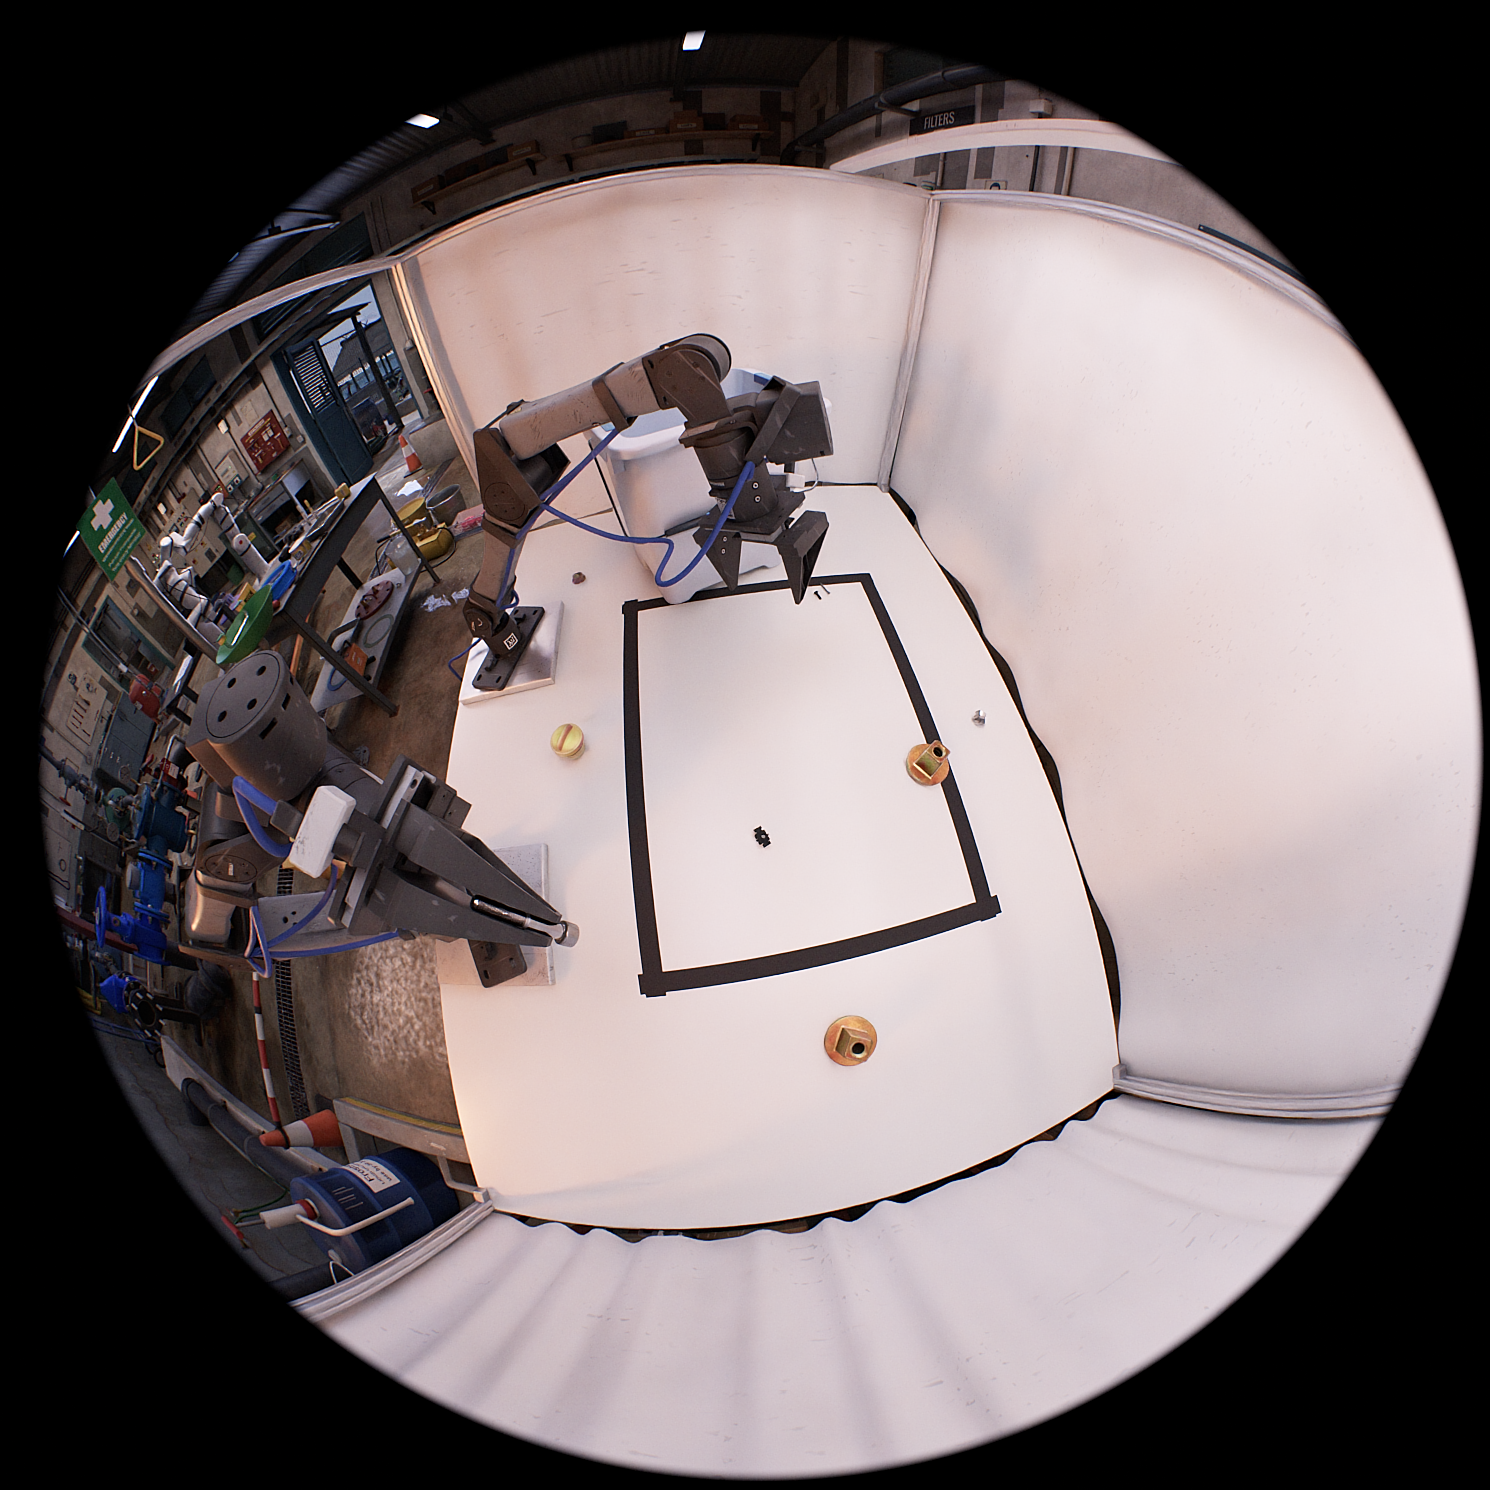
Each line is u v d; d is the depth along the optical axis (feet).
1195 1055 0.826
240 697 0.324
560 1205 1.039
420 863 0.530
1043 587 1.754
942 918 1.648
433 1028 3.261
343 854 0.400
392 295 4.134
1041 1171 0.922
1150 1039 1.111
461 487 8.118
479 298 1.159
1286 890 0.610
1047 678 1.875
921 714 2.082
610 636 2.309
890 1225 0.914
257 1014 1.971
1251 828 0.769
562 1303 0.477
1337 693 0.404
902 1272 0.639
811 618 2.357
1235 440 0.499
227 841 0.369
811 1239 0.970
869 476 3.028
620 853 1.778
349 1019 3.099
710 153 3.261
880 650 2.260
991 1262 0.548
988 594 2.265
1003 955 1.562
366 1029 3.092
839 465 2.906
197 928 0.376
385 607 5.196
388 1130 2.281
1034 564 1.747
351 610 5.281
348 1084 2.669
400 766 0.558
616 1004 1.498
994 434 1.659
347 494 3.719
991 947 1.582
